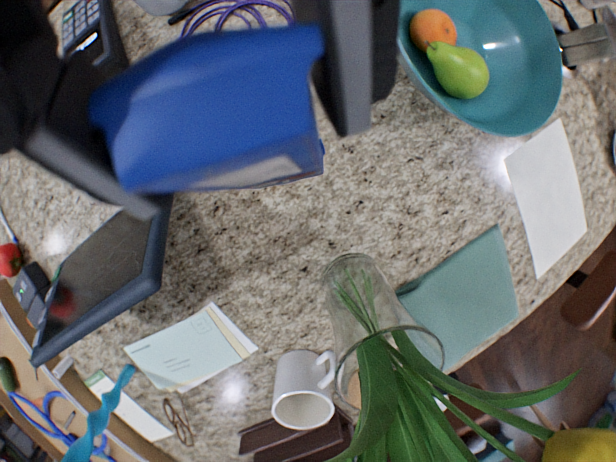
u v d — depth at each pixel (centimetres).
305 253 38.5
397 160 36.0
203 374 42.3
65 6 24.2
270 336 41.6
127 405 44.3
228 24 29.6
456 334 43.7
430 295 40.3
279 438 41.4
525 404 11.4
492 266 40.7
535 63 27.2
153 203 5.5
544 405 197.1
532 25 24.4
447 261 39.8
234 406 45.4
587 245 42.5
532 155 36.8
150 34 28.7
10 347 39.8
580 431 5.7
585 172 38.3
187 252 37.3
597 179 38.8
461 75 26.6
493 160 36.7
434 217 38.4
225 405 45.3
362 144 35.2
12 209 32.6
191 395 44.3
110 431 41.5
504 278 41.6
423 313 40.3
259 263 38.5
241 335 41.1
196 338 40.4
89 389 43.6
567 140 36.4
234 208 36.3
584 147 36.9
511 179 37.7
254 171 6.6
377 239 38.7
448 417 65.5
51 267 36.2
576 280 73.7
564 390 196.1
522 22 25.4
